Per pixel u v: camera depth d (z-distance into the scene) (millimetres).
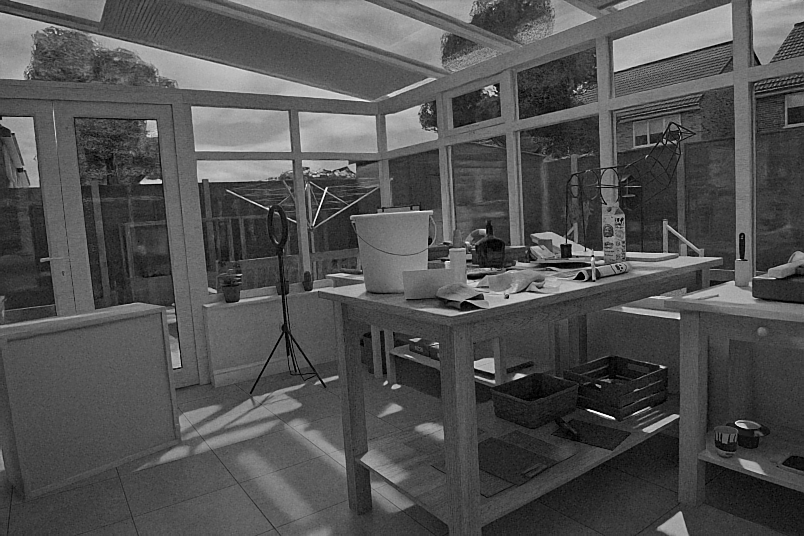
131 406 2669
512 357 3161
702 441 1932
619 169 8147
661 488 2097
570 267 2249
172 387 2820
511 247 2793
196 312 3835
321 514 2083
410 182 7853
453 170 8113
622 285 1818
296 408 3295
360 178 10428
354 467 2042
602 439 2025
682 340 1919
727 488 2053
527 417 2177
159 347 2781
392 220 1773
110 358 2588
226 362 3864
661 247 7722
